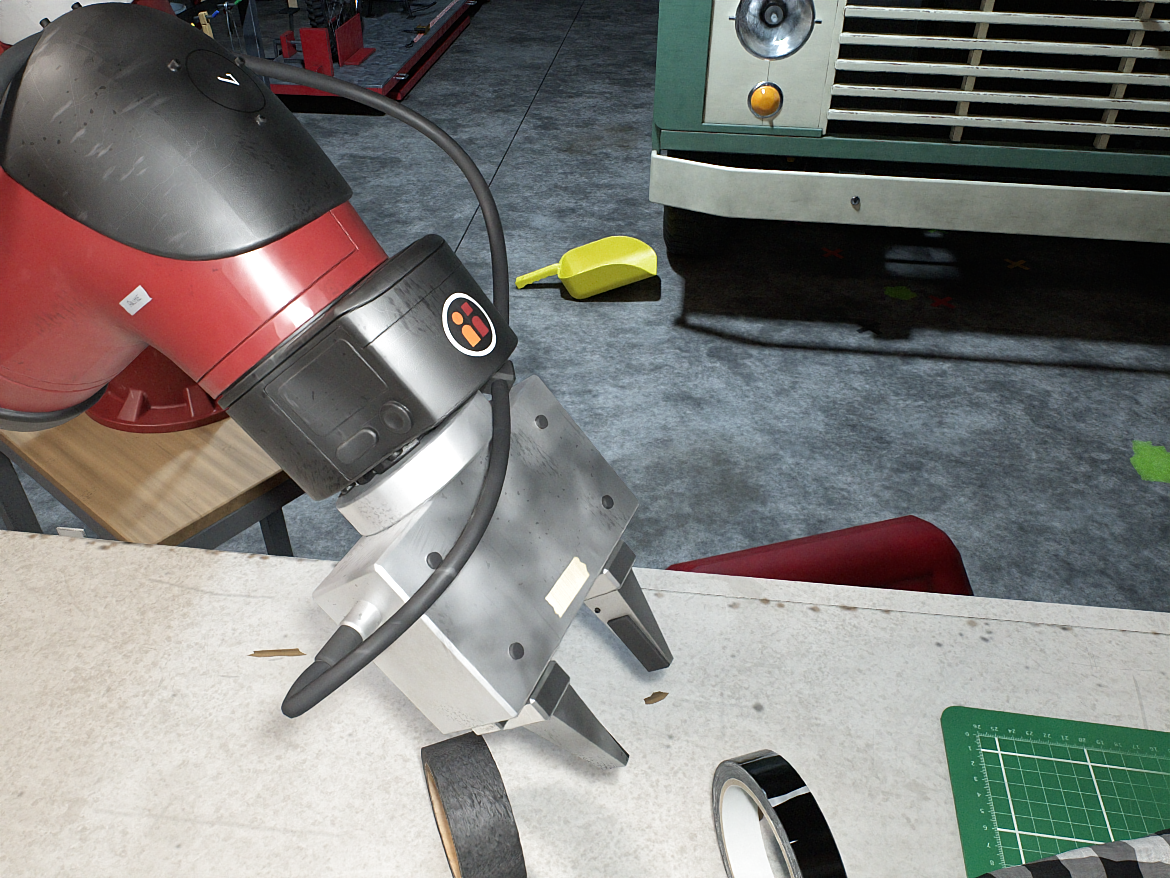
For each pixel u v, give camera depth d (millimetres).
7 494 1094
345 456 319
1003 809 504
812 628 612
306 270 308
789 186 2242
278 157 306
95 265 306
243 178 297
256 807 506
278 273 304
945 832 497
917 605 629
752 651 596
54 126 286
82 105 285
